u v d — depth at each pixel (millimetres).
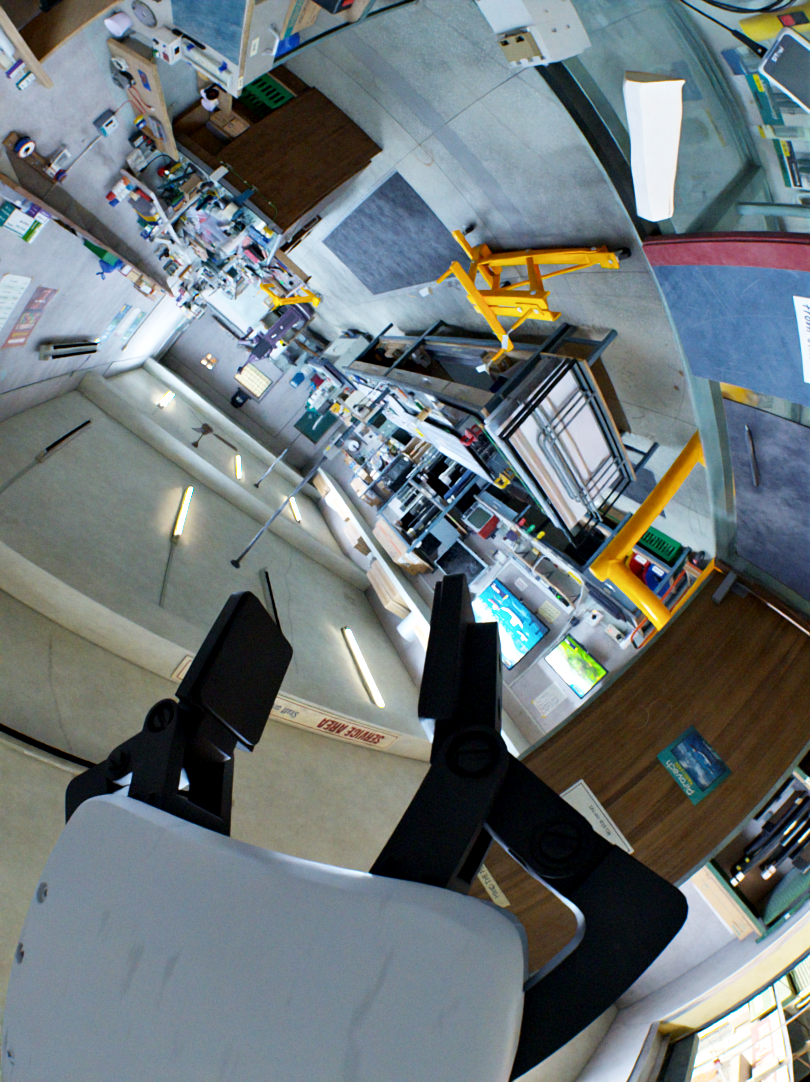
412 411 3436
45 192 836
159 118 822
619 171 276
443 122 1123
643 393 1871
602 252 1210
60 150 683
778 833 1211
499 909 59
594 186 982
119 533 2459
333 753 2396
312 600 4348
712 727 609
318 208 1811
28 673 1162
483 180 1351
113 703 1443
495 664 81
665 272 332
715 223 327
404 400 3092
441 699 70
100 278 2053
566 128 813
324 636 3829
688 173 648
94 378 3484
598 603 3211
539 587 4086
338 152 1480
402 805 2385
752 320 276
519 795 57
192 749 88
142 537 2671
